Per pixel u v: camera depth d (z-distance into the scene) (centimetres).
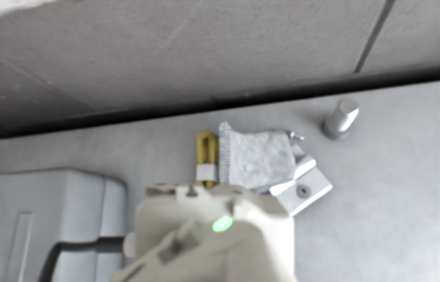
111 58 29.1
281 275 5.2
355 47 29.2
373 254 26.5
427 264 25.3
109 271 28.9
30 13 22.8
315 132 31.6
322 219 28.5
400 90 30.9
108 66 30.5
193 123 35.5
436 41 28.8
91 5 22.2
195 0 22.2
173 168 34.1
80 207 25.8
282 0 22.6
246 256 5.8
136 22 24.2
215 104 41.7
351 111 24.9
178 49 28.2
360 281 26.0
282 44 28.1
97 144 37.8
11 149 41.0
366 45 29.6
